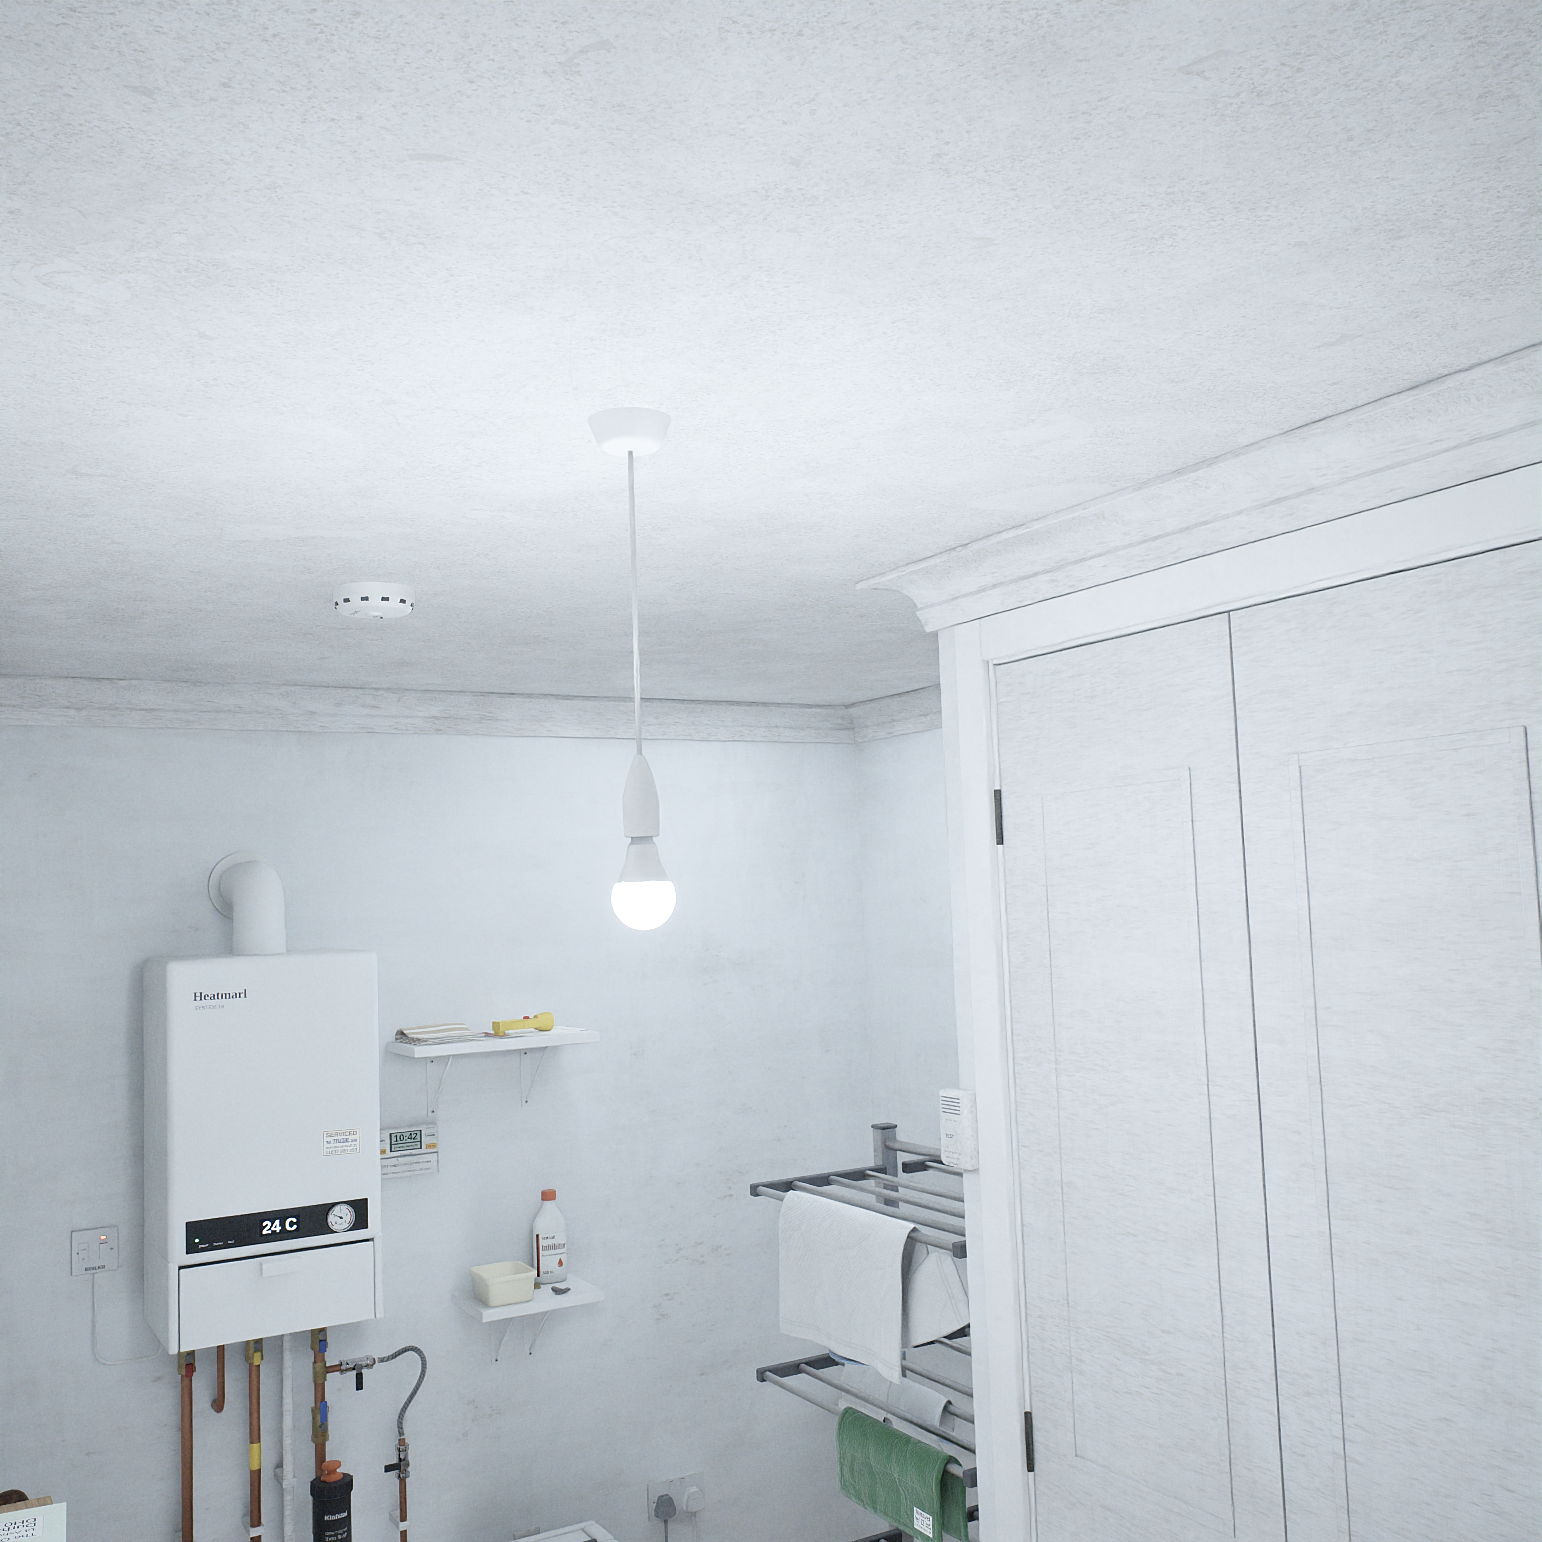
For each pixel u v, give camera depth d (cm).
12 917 300.5
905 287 122.2
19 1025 299.4
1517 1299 150.8
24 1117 298.4
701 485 178.7
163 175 99.2
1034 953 213.7
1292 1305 174.6
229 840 322.5
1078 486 185.4
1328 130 99.0
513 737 356.7
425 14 82.4
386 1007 336.1
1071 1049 206.9
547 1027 339.7
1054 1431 209.2
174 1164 283.6
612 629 271.4
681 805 377.4
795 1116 386.0
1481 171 105.6
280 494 175.9
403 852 341.1
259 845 325.5
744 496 184.3
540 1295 332.5
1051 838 210.8
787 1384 286.6
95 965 307.2
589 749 366.2
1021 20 85.1
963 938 227.3
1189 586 186.8
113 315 121.9
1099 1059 202.2
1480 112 97.3
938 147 99.3
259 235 108.5
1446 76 92.8
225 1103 289.1
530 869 356.0
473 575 222.8
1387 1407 163.5
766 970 385.5
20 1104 298.3
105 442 154.3
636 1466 356.2
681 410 150.9
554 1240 343.0
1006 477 180.1
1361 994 166.9
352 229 108.1
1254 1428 179.2
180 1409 307.9
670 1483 358.6
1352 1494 167.3
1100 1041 202.1
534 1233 343.1
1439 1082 158.5
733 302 124.0
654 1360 360.8
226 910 319.8
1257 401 154.8
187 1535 299.6
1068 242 114.8
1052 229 112.4
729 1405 369.6
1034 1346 213.0
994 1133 218.1
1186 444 169.2
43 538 192.0
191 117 92.2
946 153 100.2
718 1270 371.3
